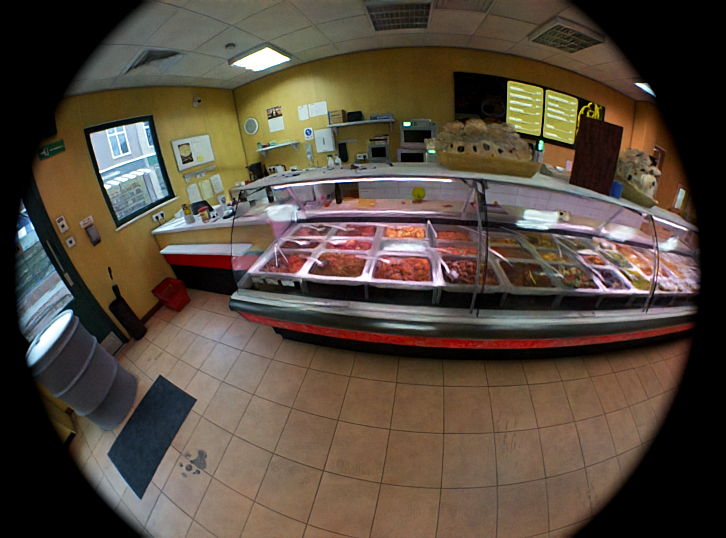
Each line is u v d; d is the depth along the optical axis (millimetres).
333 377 1331
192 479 672
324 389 1258
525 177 826
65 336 569
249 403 1163
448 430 946
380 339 1040
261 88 2605
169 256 2065
